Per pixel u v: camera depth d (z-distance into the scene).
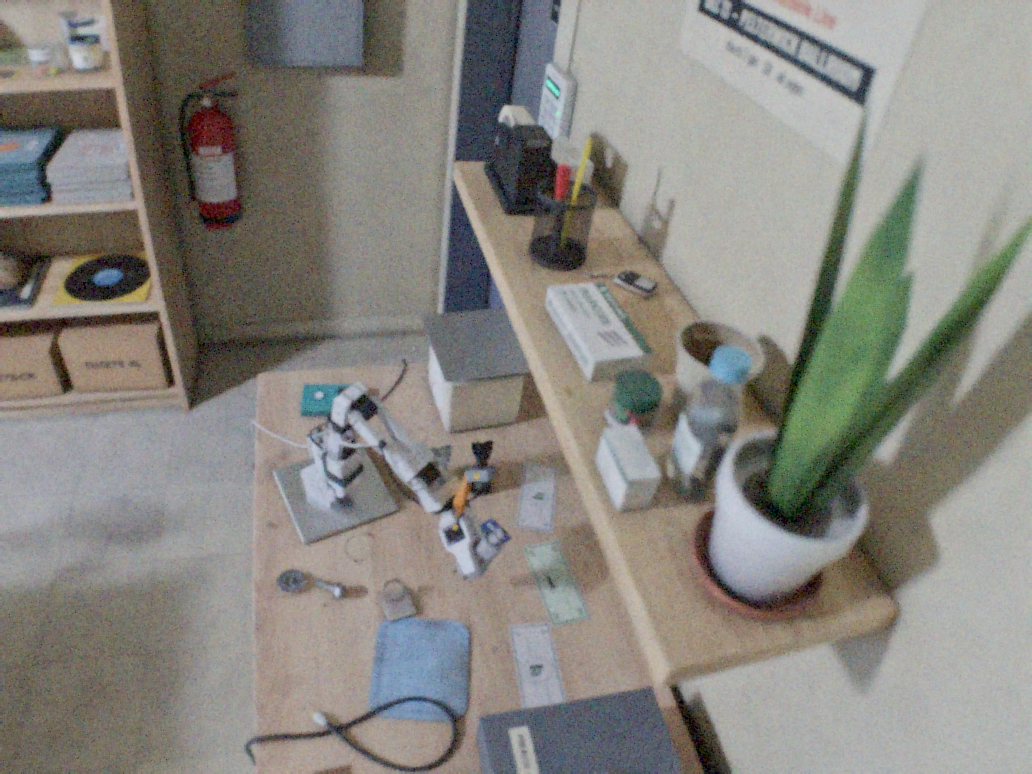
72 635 1.762
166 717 1.643
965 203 0.498
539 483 1.291
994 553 0.490
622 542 0.611
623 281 0.930
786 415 0.515
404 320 2.962
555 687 0.988
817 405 0.454
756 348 0.723
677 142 0.927
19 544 1.946
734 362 0.579
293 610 1.027
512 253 0.970
